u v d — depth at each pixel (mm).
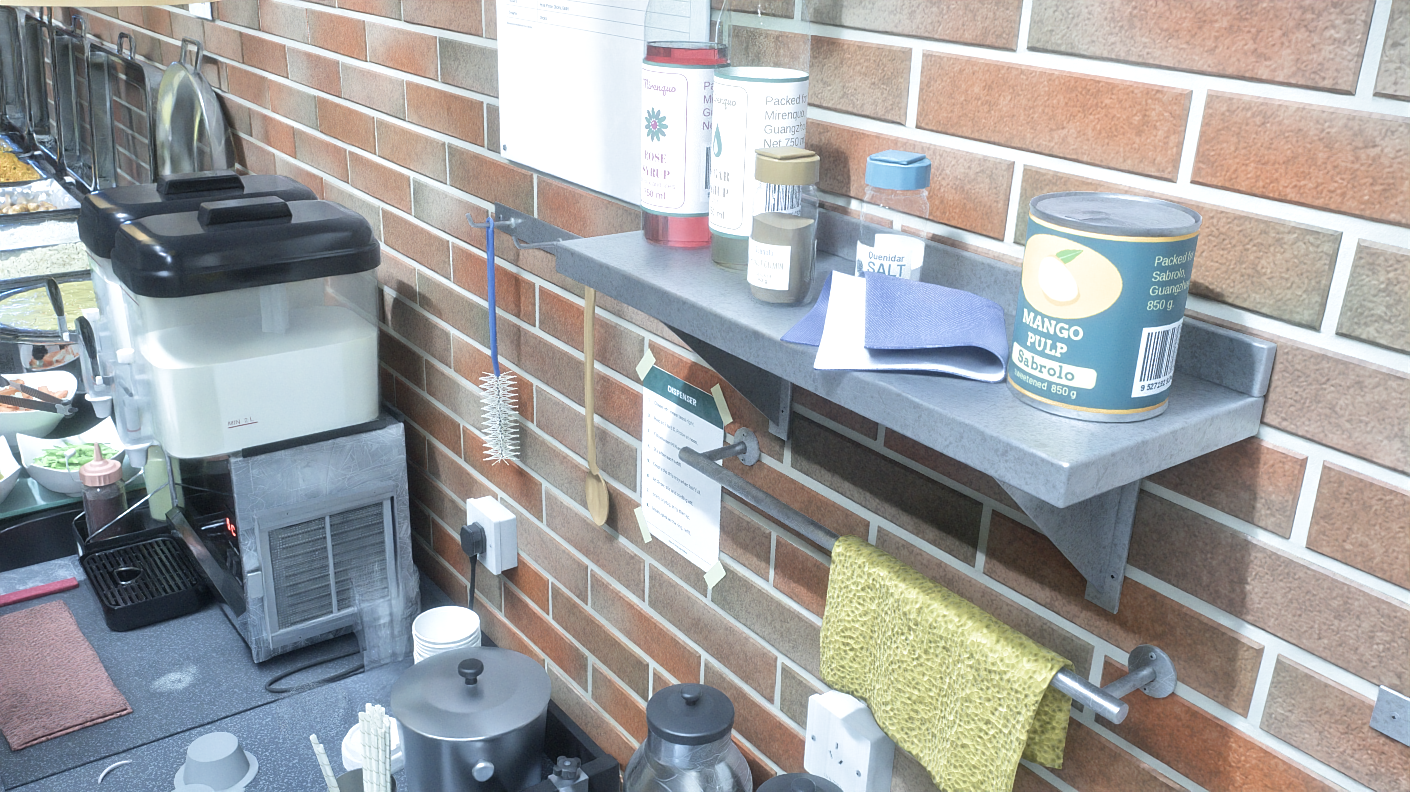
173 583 1953
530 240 1528
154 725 1686
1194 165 789
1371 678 760
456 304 1757
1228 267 784
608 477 1501
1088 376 716
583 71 1348
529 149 1481
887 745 1141
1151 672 883
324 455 1768
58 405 2131
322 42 1979
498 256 1620
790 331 857
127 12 2980
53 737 1651
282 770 1616
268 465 1722
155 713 1711
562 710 1630
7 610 1943
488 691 1500
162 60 2812
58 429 2411
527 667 1561
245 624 1789
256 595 1761
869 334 842
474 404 1774
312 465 1762
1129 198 767
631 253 1049
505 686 1512
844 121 1046
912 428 758
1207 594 844
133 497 2156
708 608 1370
